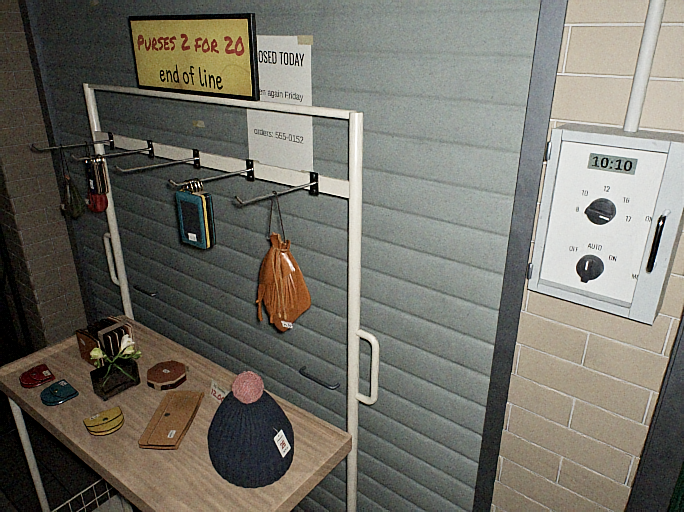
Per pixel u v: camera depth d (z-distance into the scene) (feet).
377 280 3.882
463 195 3.225
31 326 7.368
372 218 3.731
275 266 3.205
